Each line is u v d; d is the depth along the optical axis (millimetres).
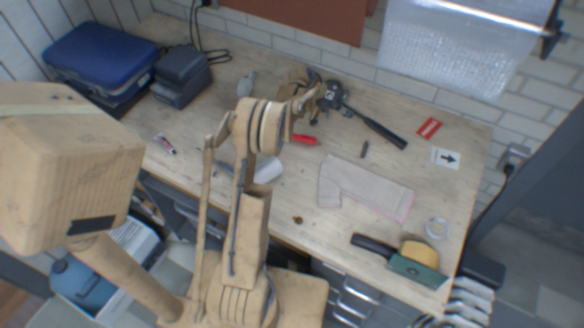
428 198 1079
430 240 1001
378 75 1334
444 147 1190
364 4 829
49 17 1275
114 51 1250
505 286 1788
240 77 1407
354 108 1299
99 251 532
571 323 1677
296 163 1163
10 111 354
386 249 945
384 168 1145
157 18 1655
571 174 1533
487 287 1235
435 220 1028
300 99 655
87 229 400
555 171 1563
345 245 998
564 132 1112
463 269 1232
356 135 1226
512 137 1244
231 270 699
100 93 1212
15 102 375
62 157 332
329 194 1080
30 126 344
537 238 1933
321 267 1154
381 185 1094
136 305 1769
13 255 1513
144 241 1656
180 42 1545
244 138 646
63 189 348
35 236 348
